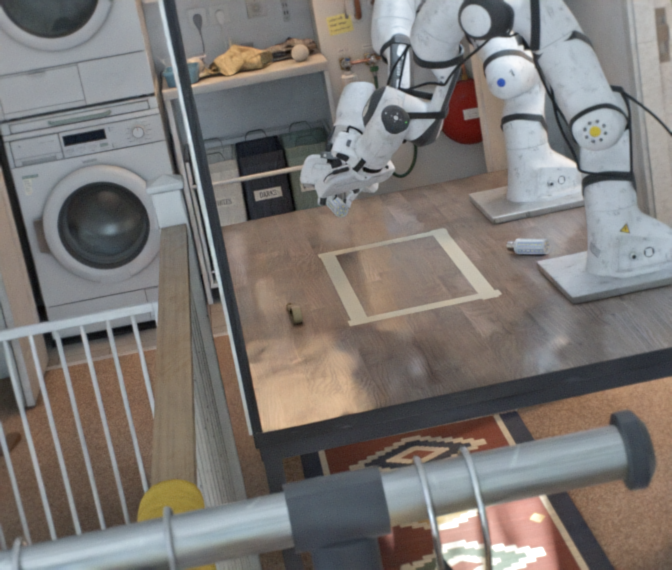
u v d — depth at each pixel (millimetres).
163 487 1990
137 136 5728
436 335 3102
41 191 5776
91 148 5742
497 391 2797
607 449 668
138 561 658
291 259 3850
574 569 3550
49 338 6069
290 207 6071
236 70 5944
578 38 3101
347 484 664
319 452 4469
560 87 3130
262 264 3852
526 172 3898
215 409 3470
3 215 5422
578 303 3139
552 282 3289
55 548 660
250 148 5983
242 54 5967
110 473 4612
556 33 3096
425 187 4333
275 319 3394
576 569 3548
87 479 4599
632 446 663
